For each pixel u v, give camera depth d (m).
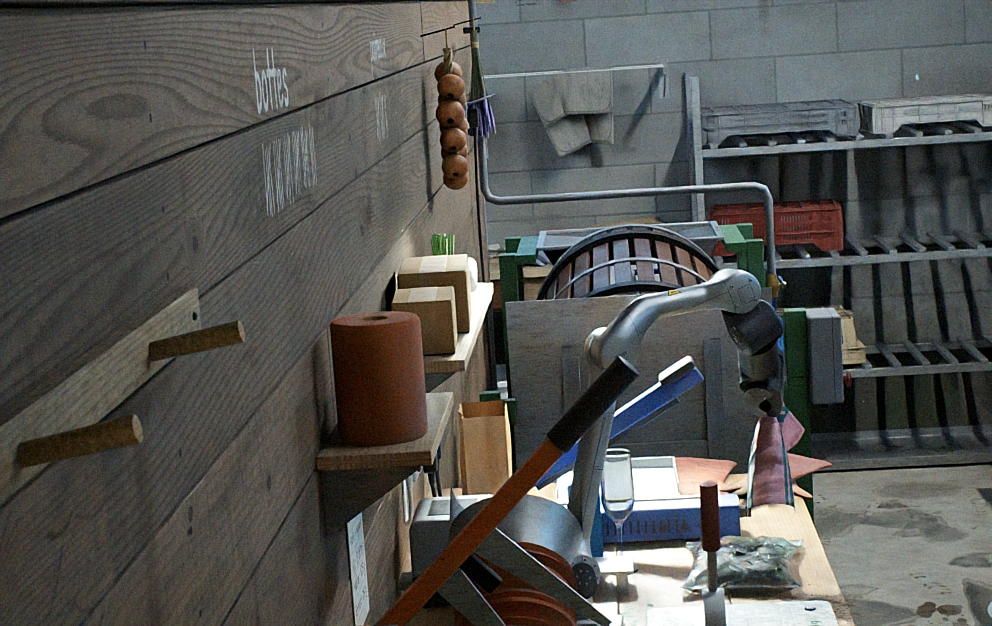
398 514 3.404
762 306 3.106
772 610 3.067
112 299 1.543
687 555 3.502
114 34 1.601
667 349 4.668
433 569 2.197
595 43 7.838
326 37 2.846
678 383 3.570
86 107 1.501
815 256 7.936
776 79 7.824
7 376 1.266
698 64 7.831
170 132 1.787
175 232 1.780
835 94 7.822
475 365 5.473
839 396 4.581
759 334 3.092
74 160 1.459
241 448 2.033
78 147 1.472
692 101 7.341
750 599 3.227
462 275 3.363
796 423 3.376
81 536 1.416
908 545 6.534
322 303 2.662
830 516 6.949
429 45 4.547
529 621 2.327
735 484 3.886
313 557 2.453
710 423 4.680
